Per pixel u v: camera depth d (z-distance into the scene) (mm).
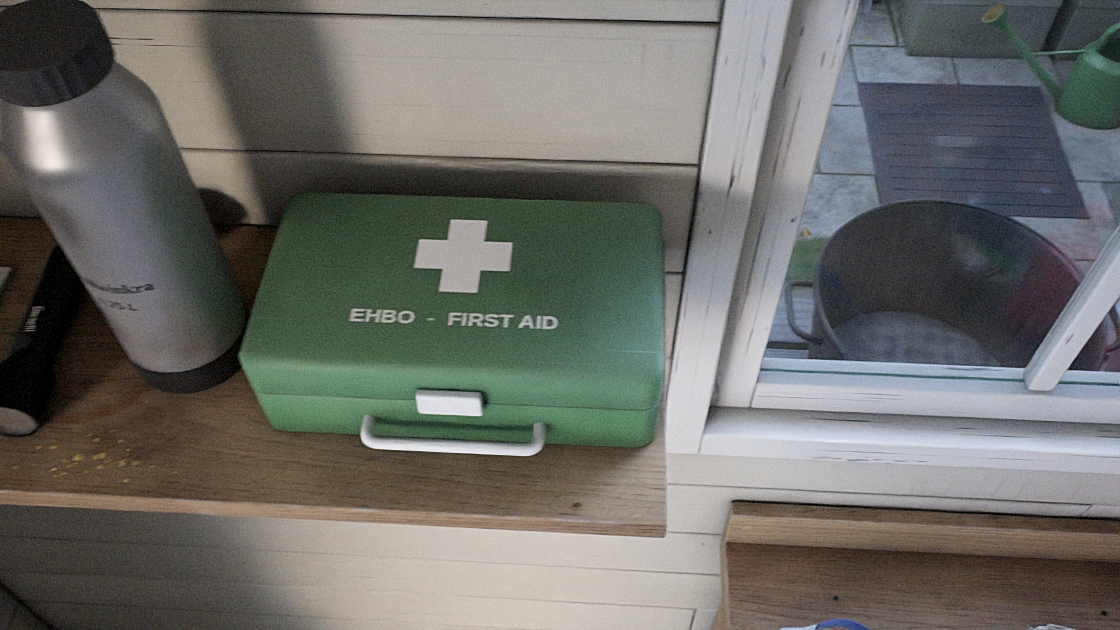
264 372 601
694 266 781
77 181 517
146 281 585
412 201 674
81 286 725
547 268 635
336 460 647
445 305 618
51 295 699
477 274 632
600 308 614
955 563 1116
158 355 641
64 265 718
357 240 653
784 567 1117
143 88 538
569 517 619
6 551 1358
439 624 1478
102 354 704
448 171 722
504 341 599
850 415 996
